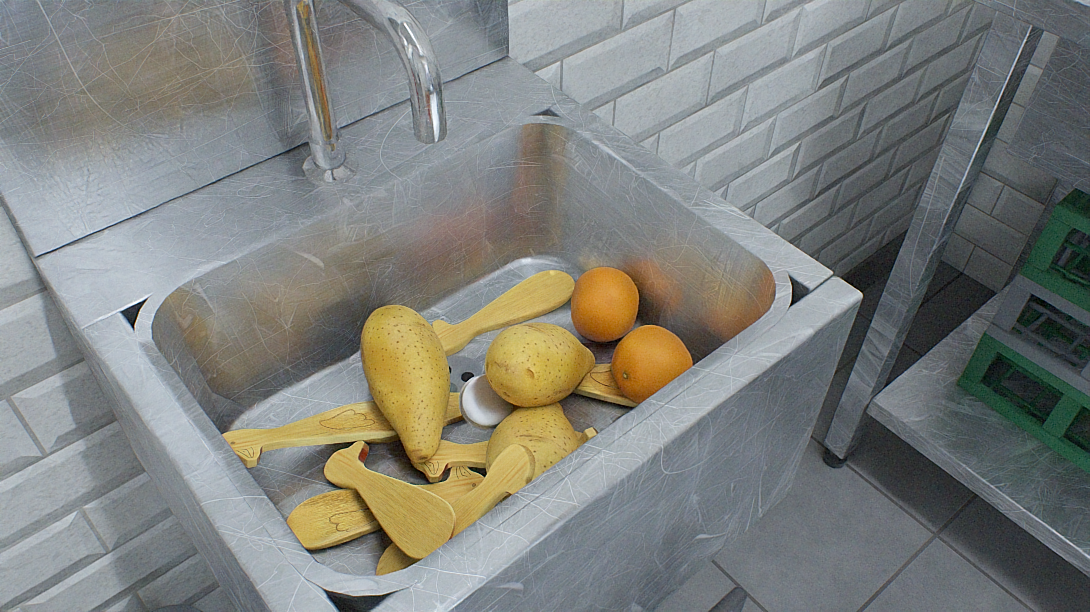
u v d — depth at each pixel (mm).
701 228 653
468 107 739
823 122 1292
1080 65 912
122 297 588
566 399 706
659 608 1354
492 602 480
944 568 1406
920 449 1346
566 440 597
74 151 587
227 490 491
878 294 1808
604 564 563
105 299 587
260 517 479
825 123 1297
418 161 690
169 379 541
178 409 528
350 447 652
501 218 769
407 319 670
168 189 646
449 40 738
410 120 726
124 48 570
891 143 1497
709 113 1081
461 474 649
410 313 678
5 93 540
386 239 694
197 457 505
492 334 751
